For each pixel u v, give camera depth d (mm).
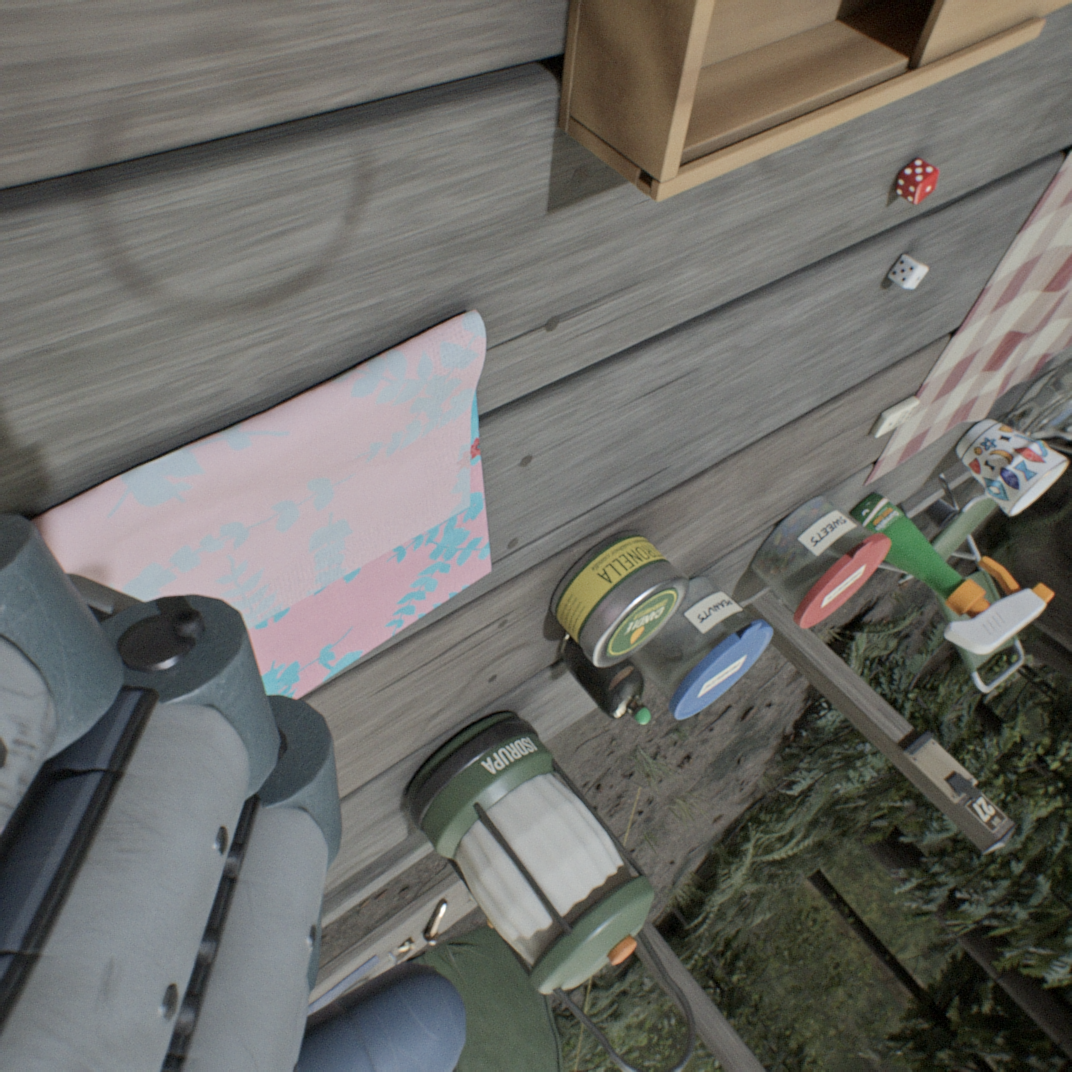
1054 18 500
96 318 261
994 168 584
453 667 579
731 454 645
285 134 268
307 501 370
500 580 537
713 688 778
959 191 574
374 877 2966
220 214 263
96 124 226
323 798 99
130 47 220
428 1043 119
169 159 253
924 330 707
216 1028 75
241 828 90
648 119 286
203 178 254
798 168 439
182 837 70
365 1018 118
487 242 339
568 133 319
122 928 62
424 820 656
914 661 6326
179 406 301
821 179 460
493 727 660
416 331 347
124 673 80
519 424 436
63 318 255
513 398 419
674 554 696
